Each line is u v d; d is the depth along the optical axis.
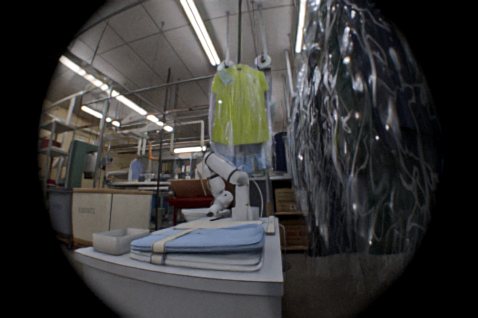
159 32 2.241
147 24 2.094
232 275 0.335
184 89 3.624
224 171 0.944
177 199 2.868
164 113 2.695
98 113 4.292
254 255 0.388
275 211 2.232
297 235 2.052
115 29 2.082
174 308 0.334
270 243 0.570
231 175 0.919
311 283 1.210
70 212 1.797
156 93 3.707
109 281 0.375
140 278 0.351
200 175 4.407
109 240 0.430
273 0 1.874
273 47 2.605
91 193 1.710
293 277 1.340
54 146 2.278
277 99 4.119
